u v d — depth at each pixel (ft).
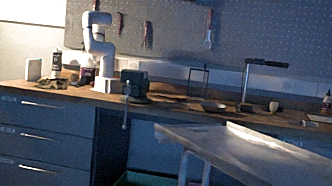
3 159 5.812
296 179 2.577
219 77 6.784
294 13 6.491
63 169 5.620
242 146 3.353
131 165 7.561
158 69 6.999
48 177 5.691
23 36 7.674
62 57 7.367
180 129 3.768
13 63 7.804
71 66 7.543
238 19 6.698
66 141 5.547
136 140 7.467
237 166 2.525
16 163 5.775
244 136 3.791
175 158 7.348
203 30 6.852
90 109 5.398
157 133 3.787
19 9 7.612
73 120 5.477
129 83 4.916
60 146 5.578
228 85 6.778
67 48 7.509
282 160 3.034
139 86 5.233
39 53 7.650
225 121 4.934
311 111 6.633
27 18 7.602
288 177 2.601
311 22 6.454
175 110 5.063
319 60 6.510
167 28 6.984
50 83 5.879
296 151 3.335
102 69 6.064
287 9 6.506
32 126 5.631
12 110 5.665
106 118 5.783
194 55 6.948
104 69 6.052
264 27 6.625
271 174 2.625
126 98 4.961
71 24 7.367
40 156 5.671
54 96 5.399
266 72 6.772
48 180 5.698
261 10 6.597
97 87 6.060
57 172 5.537
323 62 6.500
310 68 6.558
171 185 6.834
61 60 7.135
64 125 5.518
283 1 6.502
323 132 4.703
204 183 3.984
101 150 5.755
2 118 5.720
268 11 6.575
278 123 4.983
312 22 6.451
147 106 5.133
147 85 5.528
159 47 7.064
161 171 7.445
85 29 5.936
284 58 6.625
